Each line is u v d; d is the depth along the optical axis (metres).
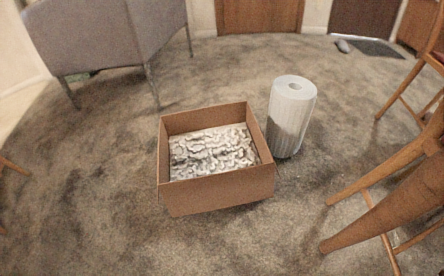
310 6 1.486
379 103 0.970
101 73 1.393
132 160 0.791
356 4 1.443
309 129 0.854
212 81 1.143
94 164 0.786
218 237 0.577
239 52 1.404
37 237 0.546
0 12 0.866
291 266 0.503
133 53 0.704
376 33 1.695
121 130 0.918
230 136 0.659
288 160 0.752
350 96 1.012
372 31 1.678
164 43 0.893
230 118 0.680
